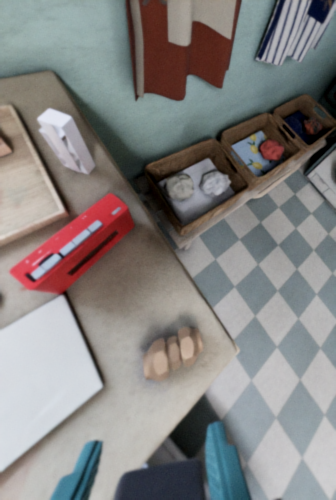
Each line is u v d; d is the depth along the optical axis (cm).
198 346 30.1
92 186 38.5
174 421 28.4
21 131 37.2
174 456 74.7
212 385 96.3
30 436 23.9
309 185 166.2
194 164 111.4
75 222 28.1
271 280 125.0
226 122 118.2
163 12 47.9
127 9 42.7
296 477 91.0
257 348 107.7
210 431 16.2
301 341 115.1
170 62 56.6
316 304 126.4
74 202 36.5
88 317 30.4
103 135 70.9
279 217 145.5
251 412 96.1
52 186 34.9
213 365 32.2
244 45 81.4
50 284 26.4
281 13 75.6
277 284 124.9
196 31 60.2
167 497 8.2
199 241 122.8
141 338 31.1
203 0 54.1
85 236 27.3
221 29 58.7
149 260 35.9
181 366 31.0
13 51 41.6
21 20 39.2
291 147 123.6
